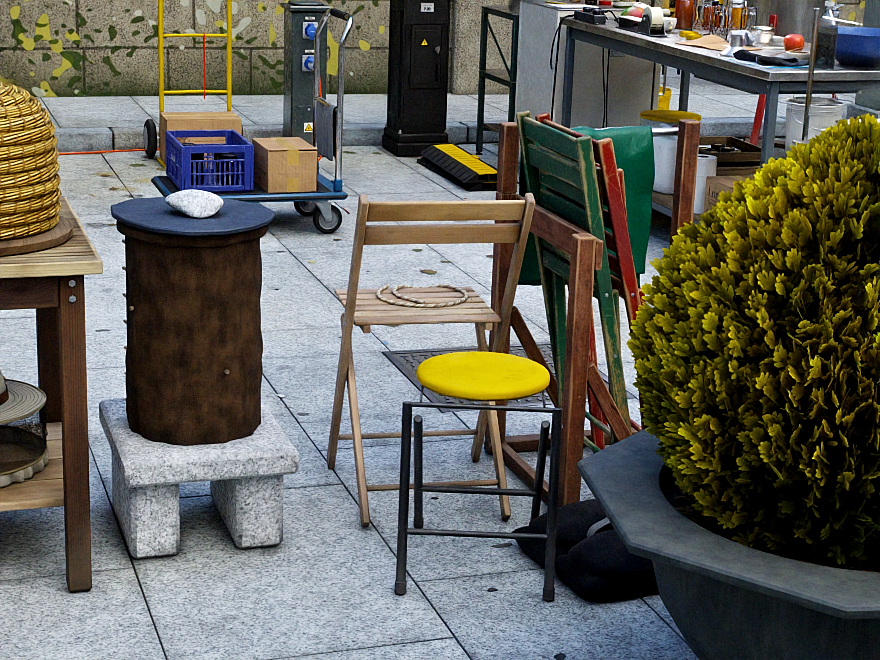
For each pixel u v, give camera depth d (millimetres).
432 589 3657
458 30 10461
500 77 8630
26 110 3396
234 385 3735
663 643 3444
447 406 3572
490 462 4439
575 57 7938
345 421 4717
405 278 6335
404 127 8867
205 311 3651
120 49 9902
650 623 3532
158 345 3676
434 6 8735
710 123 9835
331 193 6936
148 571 3695
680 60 6733
